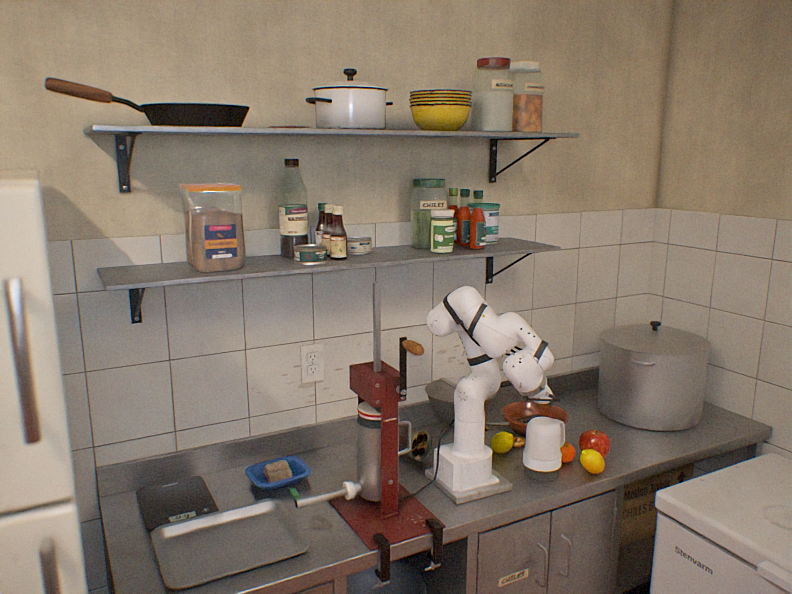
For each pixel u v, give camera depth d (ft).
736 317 7.363
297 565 4.689
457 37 6.427
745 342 7.296
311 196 6.036
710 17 7.279
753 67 6.905
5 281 2.773
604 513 6.141
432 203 6.162
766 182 6.908
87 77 5.004
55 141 4.987
